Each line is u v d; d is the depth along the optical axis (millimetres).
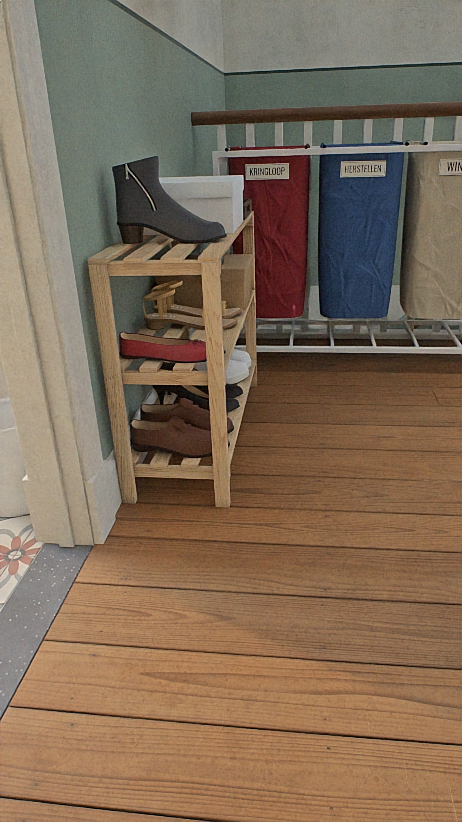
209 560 1285
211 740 899
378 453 1686
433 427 1821
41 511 1321
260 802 812
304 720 925
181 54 2120
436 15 2900
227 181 1423
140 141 1643
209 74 2693
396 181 1984
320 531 1365
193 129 2363
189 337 2122
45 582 1237
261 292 2198
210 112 2302
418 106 2201
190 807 809
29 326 1112
